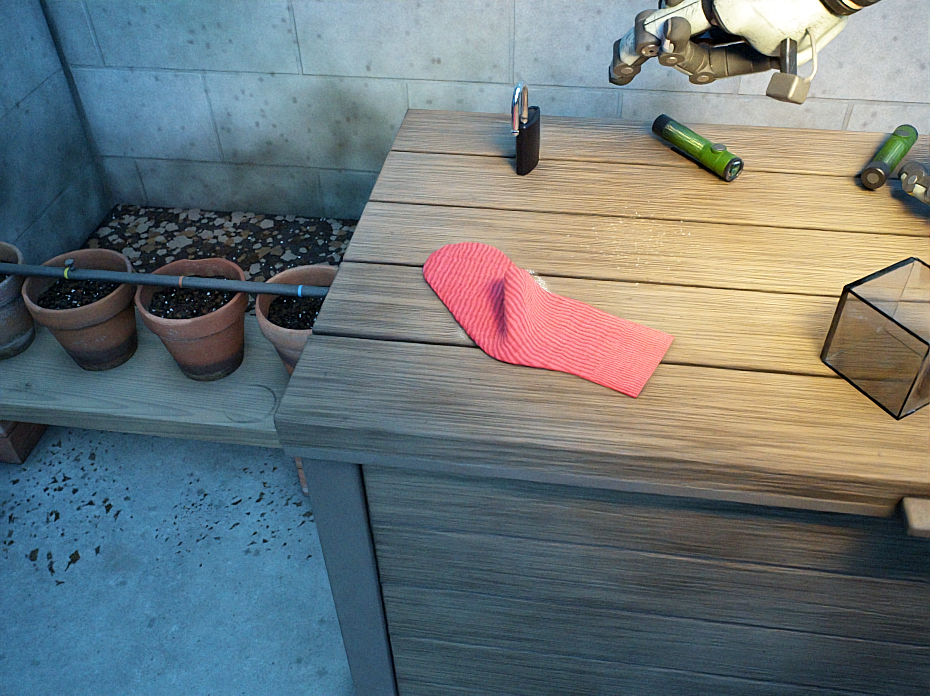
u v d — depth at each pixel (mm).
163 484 1317
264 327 1134
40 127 1648
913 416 646
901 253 800
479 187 902
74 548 1232
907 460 614
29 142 1619
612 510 701
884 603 730
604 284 774
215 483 1316
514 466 655
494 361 701
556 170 925
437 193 895
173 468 1340
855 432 635
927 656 773
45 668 1095
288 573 1193
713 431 639
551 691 921
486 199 885
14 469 1345
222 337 1185
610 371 683
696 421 647
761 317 735
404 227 850
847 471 608
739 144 958
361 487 727
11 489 1316
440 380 686
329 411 663
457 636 873
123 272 1187
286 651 1106
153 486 1314
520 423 649
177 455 1360
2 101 1535
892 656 781
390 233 842
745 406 657
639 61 714
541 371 691
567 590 788
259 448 1367
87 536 1247
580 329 722
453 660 908
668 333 723
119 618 1146
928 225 833
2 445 1323
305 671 1085
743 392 669
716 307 747
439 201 884
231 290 1167
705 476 630
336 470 710
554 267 795
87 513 1278
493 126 1002
